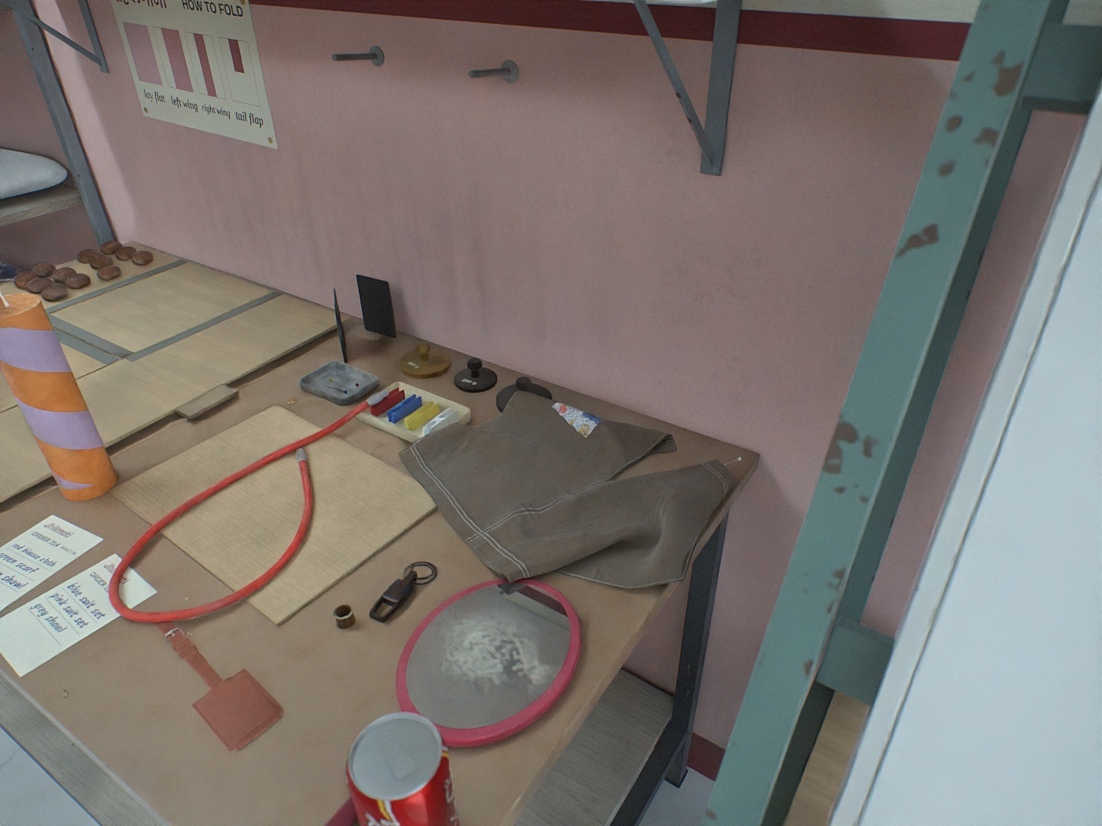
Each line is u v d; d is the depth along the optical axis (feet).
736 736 1.353
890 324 1.231
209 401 3.391
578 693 2.173
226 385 3.506
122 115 4.545
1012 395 1.261
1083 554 1.219
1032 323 1.248
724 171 2.640
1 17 4.766
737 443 3.181
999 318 2.376
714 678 4.017
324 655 2.288
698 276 2.899
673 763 4.361
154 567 2.598
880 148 2.329
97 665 2.260
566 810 3.688
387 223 3.717
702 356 3.066
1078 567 1.222
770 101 2.442
